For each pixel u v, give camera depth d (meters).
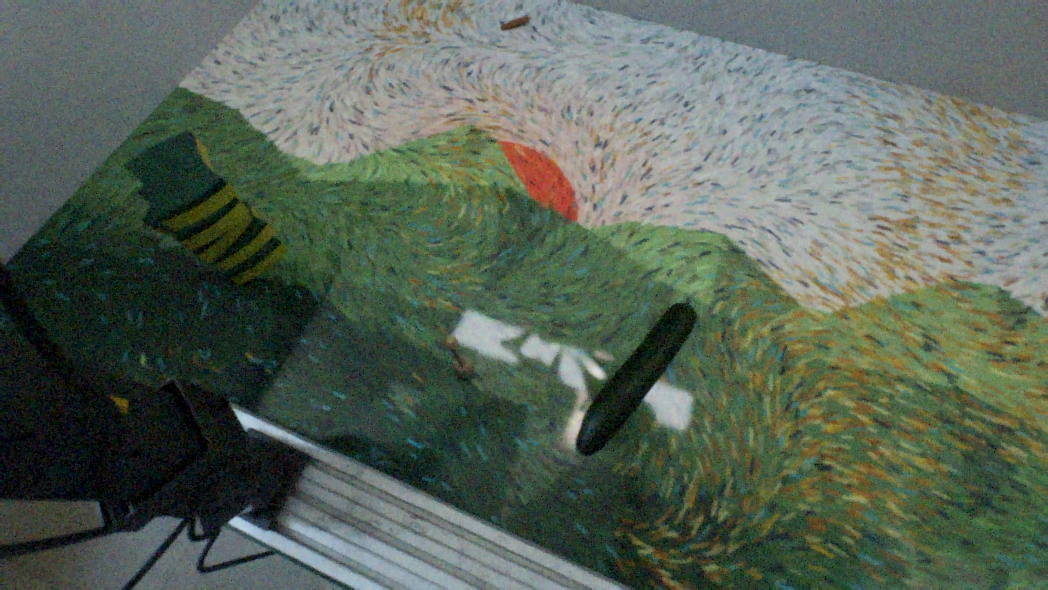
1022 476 0.441
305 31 0.715
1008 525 0.424
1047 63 0.567
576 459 0.453
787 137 0.615
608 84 0.660
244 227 0.502
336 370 0.493
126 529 0.263
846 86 0.652
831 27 0.624
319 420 0.472
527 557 0.393
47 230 0.571
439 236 0.560
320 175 0.600
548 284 0.531
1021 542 0.418
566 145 0.615
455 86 0.662
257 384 0.488
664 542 0.422
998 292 0.519
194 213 0.436
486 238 0.558
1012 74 0.591
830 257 0.540
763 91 0.650
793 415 0.467
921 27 0.584
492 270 0.540
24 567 1.153
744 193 0.579
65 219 0.577
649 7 0.695
